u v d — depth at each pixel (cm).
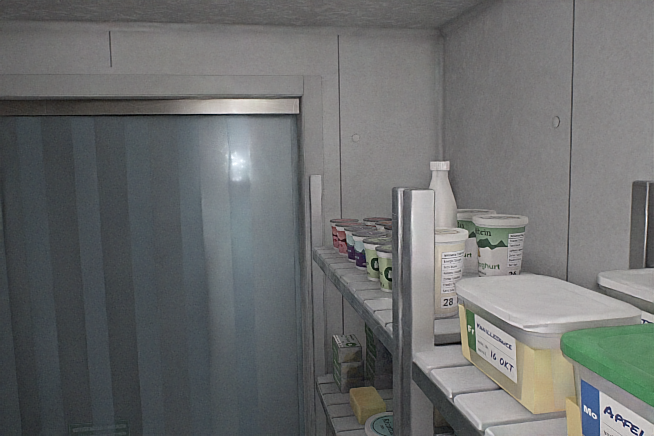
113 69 133.4
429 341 60.4
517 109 109.3
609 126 82.5
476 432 44.1
